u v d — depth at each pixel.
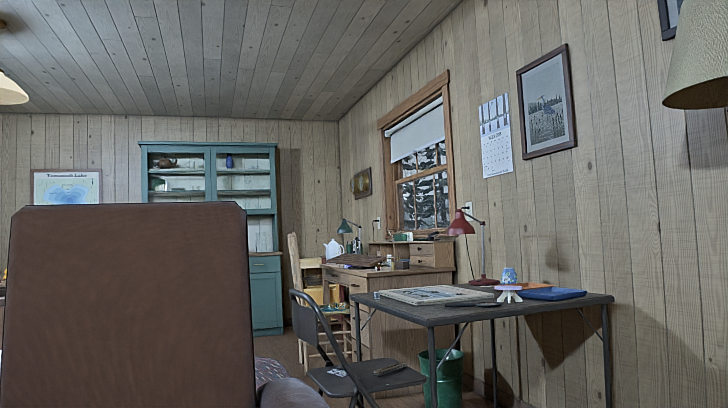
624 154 1.741
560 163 2.075
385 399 2.745
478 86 2.699
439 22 3.116
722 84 1.287
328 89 4.437
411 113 3.660
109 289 1.141
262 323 4.731
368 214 4.656
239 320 1.222
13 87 2.638
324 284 3.937
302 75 4.021
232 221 1.293
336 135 5.636
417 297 1.854
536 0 2.189
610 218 1.813
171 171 4.706
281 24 3.038
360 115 4.825
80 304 1.110
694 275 1.481
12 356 1.043
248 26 3.039
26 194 4.550
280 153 5.405
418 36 3.329
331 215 5.541
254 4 2.755
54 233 1.148
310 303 1.531
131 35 3.054
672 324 1.559
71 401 1.052
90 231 1.171
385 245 3.868
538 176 2.221
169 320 1.160
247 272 1.288
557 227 2.104
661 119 1.584
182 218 1.252
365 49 3.522
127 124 4.905
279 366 3.556
